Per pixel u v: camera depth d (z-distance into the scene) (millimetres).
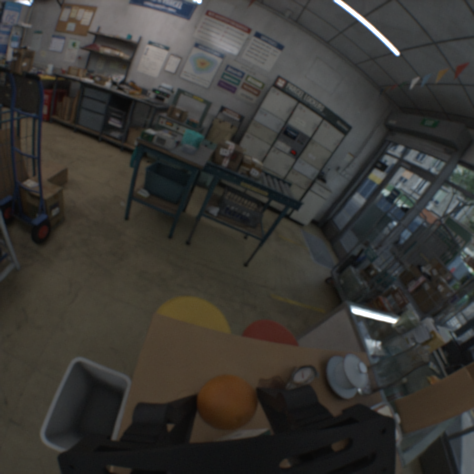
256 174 1622
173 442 84
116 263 1285
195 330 366
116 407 644
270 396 111
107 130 2452
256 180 1655
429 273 1420
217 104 2866
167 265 1536
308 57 2400
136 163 1354
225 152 1459
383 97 2683
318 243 3537
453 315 1309
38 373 530
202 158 1511
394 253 1656
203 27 2088
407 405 368
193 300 729
